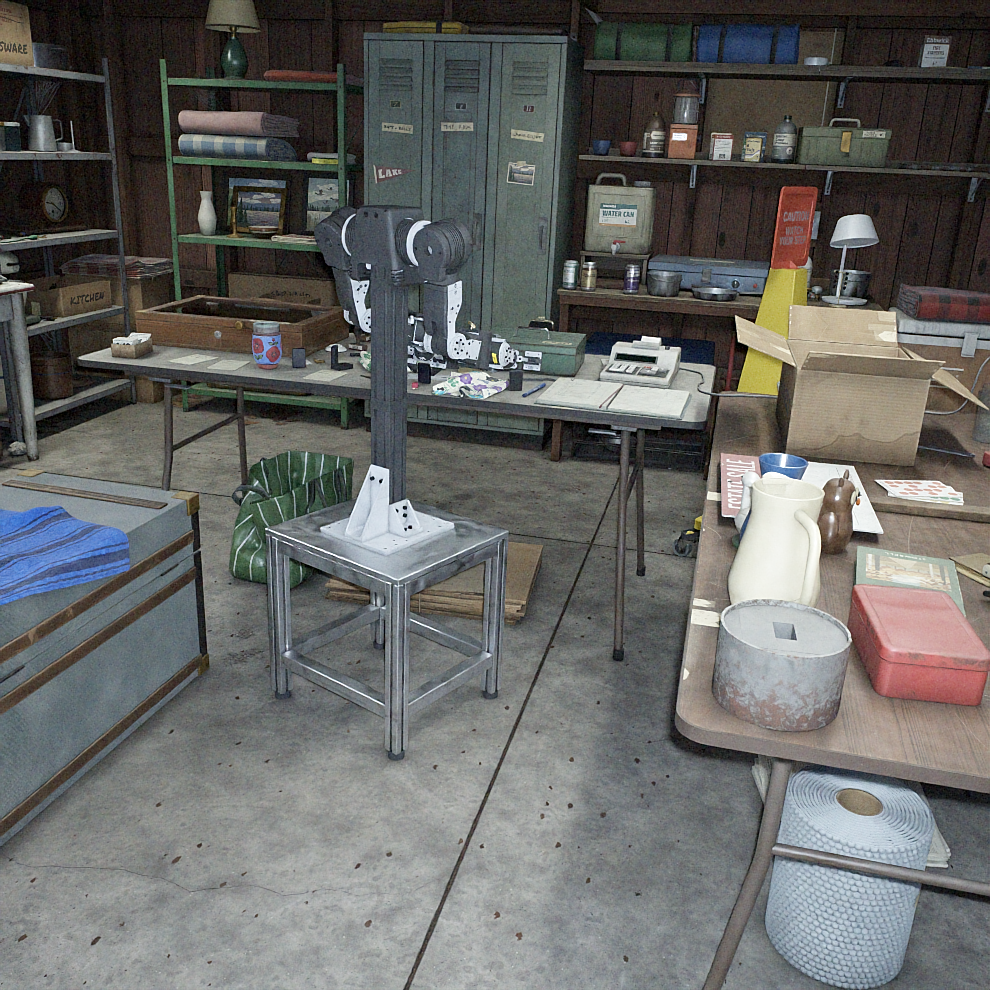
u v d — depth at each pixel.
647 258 4.521
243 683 2.611
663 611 3.129
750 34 4.116
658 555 3.565
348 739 2.387
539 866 1.992
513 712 2.531
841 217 4.582
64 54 4.514
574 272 4.275
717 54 4.168
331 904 1.869
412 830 2.080
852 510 1.829
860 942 1.692
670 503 4.103
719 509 1.872
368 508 2.384
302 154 5.068
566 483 4.294
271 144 4.693
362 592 3.083
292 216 5.126
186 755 2.298
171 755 2.296
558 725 2.483
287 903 1.867
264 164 4.615
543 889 1.930
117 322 5.180
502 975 1.726
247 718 2.455
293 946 1.768
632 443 4.713
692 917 1.876
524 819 2.129
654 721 2.519
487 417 4.743
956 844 2.111
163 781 2.202
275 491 3.410
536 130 4.263
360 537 2.314
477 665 2.486
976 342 3.937
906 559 1.594
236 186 5.092
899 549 1.716
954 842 2.117
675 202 4.742
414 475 4.311
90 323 5.206
